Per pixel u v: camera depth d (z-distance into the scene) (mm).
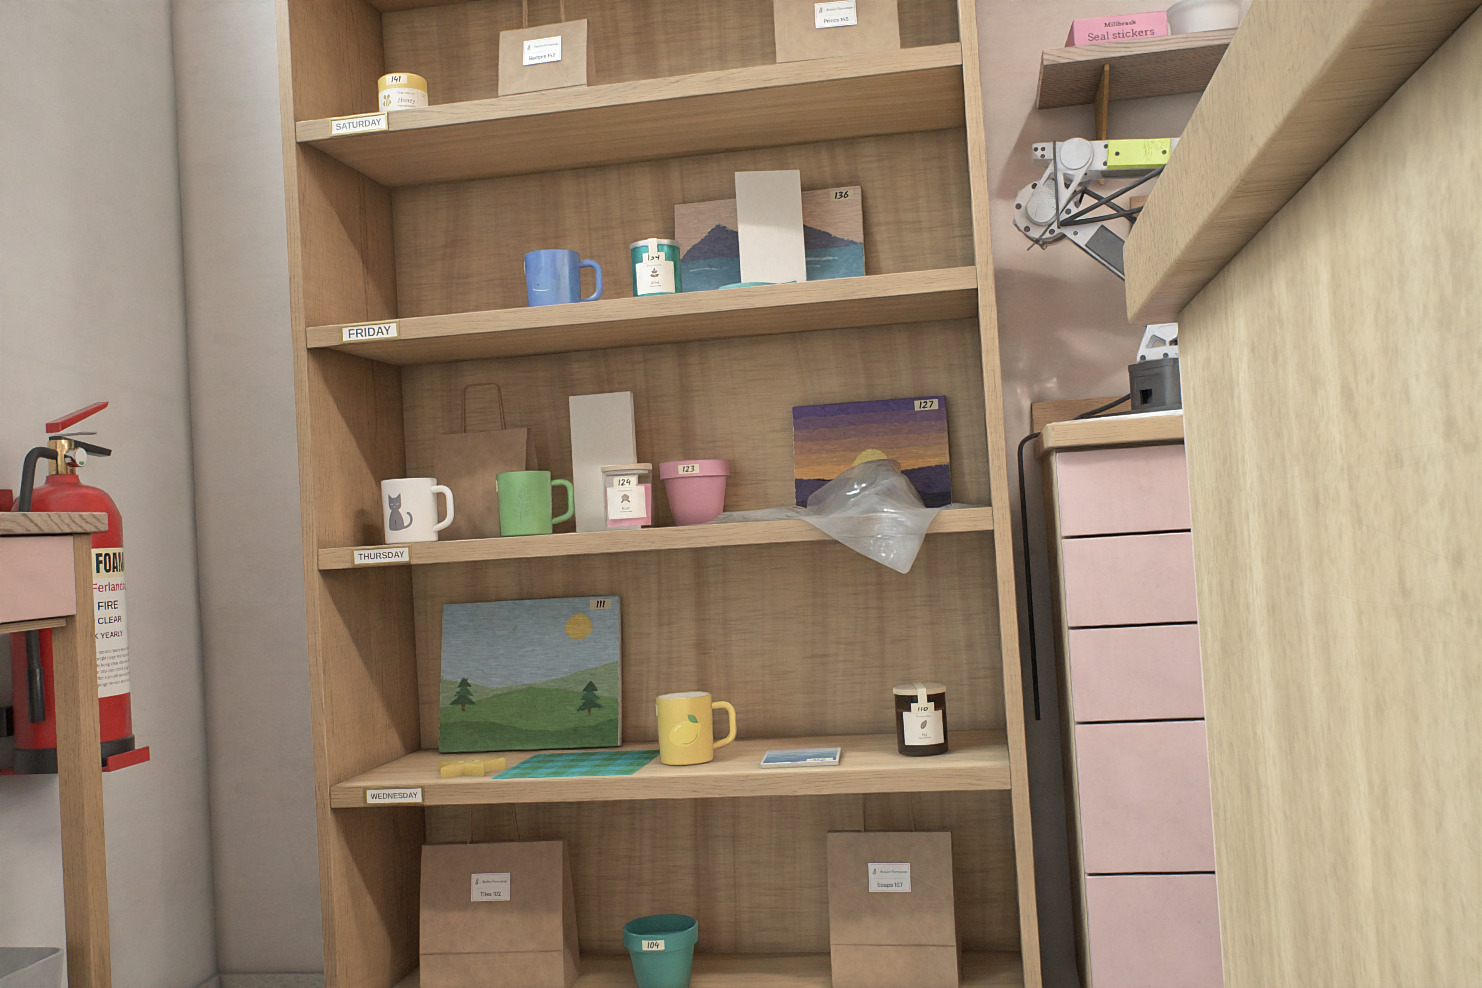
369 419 2161
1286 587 452
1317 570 408
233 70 2383
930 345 2141
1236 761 569
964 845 2116
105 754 1835
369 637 2110
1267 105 344
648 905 2201
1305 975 463
